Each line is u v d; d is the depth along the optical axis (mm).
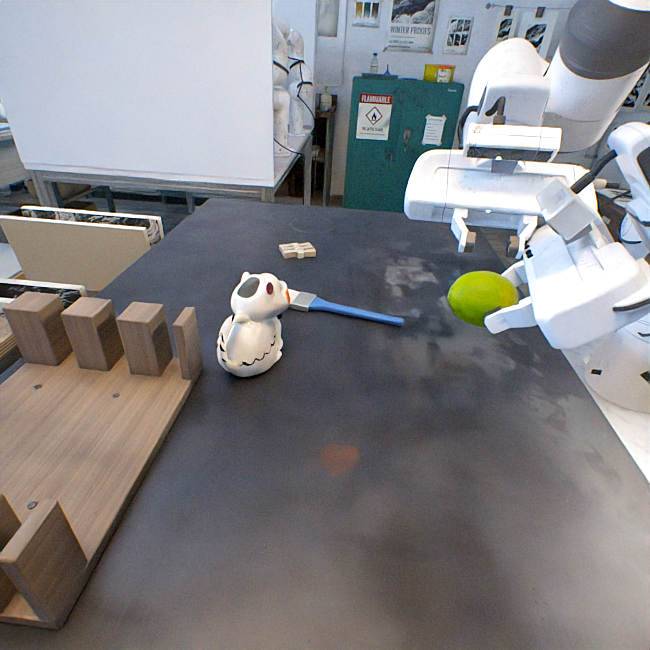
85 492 368
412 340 622
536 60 519
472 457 440
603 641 303
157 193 3899
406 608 314
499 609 317
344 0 3449
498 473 424
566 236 322
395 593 323
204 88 1588
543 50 3168
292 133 2802
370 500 391
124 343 479
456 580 333
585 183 345
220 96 1598
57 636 289
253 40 1491
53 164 1796
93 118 1680
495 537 366
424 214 478
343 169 4185
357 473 416
